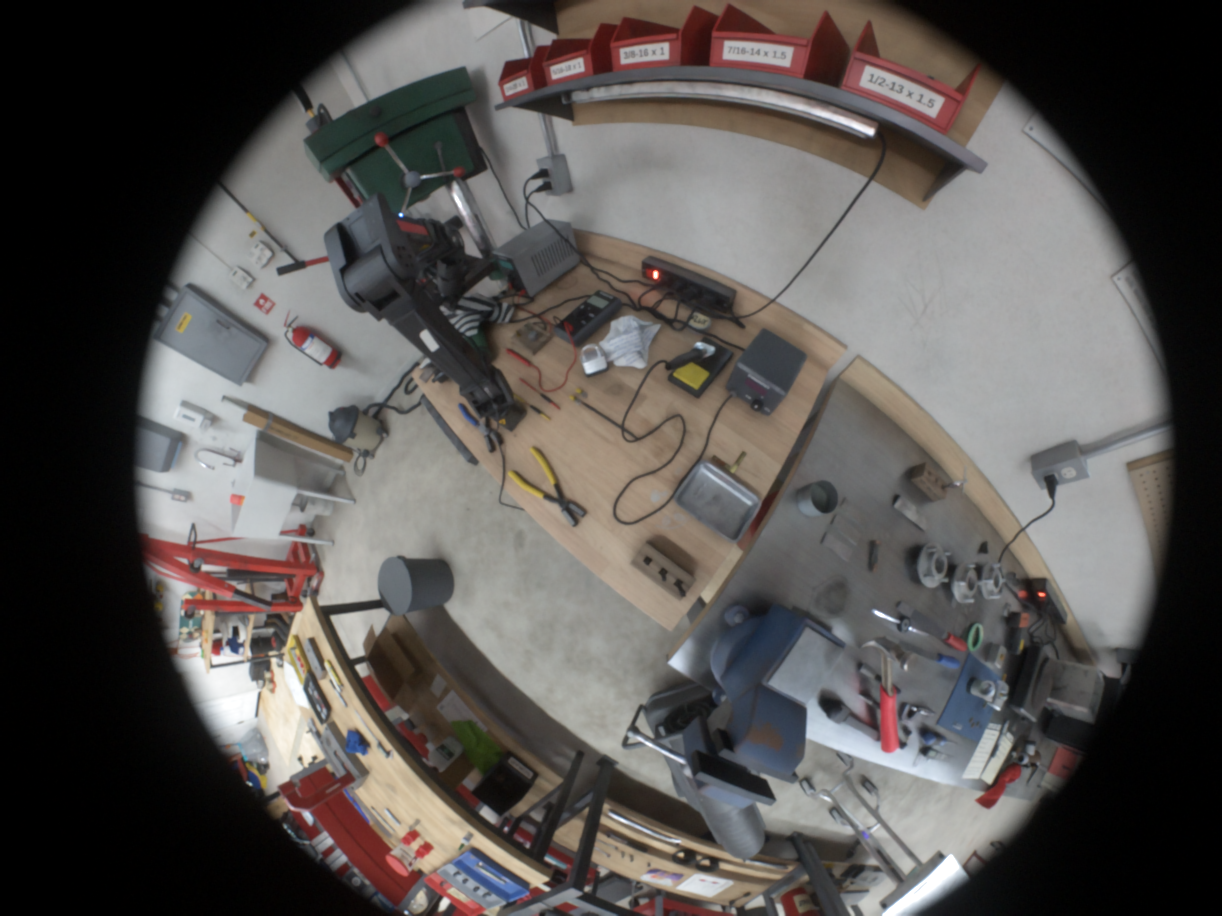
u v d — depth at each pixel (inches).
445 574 45.65
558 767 34.24
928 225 7.14
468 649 42.83
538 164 16.07
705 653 14.59
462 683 39.94
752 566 16.30
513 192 22.97
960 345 10.63
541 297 24.72
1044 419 7.32
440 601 42.95
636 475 18.36
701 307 20.96
